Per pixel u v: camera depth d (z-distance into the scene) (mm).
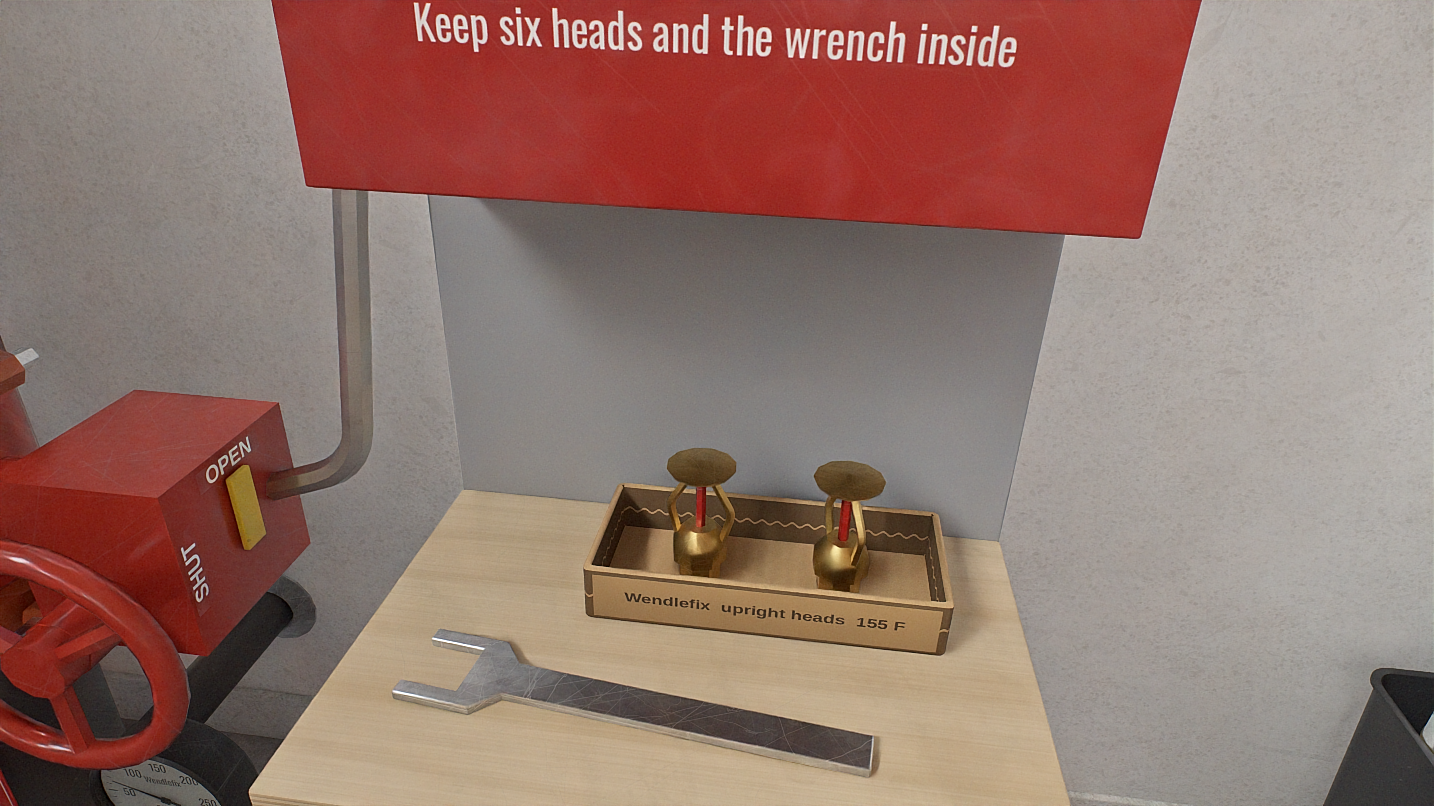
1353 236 810
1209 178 803
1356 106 761
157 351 1039
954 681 384
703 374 457
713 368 454
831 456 469
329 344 1004
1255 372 880
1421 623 987
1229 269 837
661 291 439
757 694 374
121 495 413
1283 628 1013
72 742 427
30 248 997
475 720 357
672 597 401
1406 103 755
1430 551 945
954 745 353
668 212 420
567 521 483
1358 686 1036
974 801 330
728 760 343
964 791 333
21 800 554
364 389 459
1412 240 805
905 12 267
